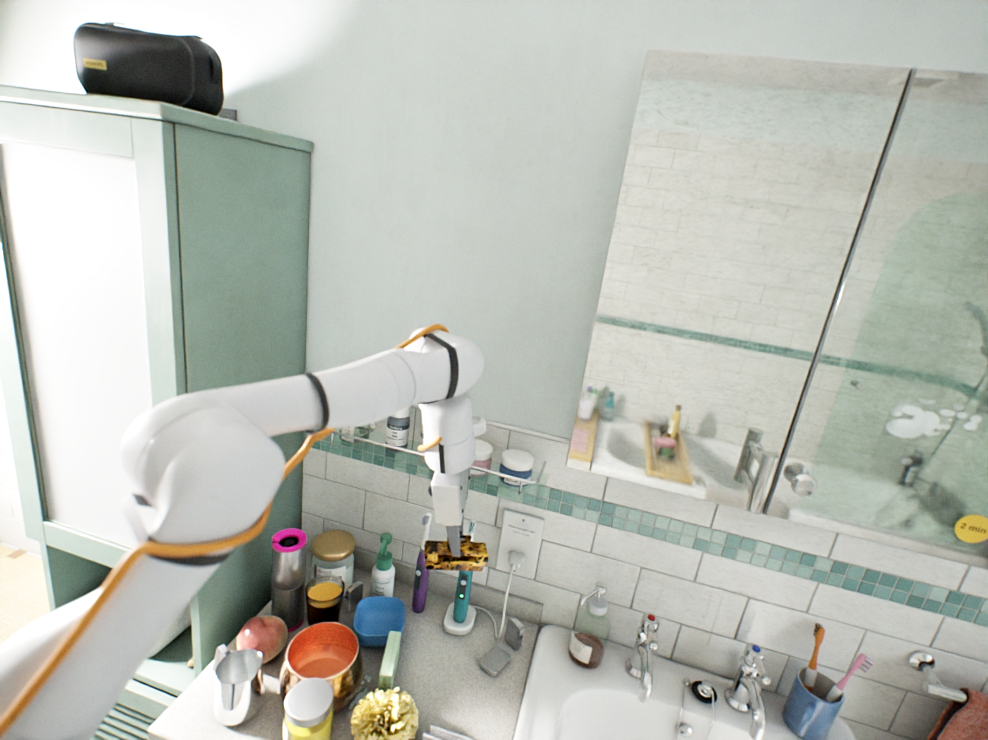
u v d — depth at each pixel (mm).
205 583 919
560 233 896
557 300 928
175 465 367
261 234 879
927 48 707
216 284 803
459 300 976
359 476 1133
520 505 1048
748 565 957
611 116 828
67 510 919
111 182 712
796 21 736
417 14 863
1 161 752
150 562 359
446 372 608
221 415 406
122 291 757
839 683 905
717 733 941
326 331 1068
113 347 790
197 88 786
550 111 850
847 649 950
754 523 933
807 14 731
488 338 981
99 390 822
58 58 1063
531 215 901
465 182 915
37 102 693
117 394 814
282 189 908
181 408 400
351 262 1013
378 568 1068
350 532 1180
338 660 949
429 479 1089
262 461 393
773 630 978
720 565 971
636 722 975
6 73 1105
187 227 728
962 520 712
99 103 668
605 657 1035
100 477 874
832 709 888
